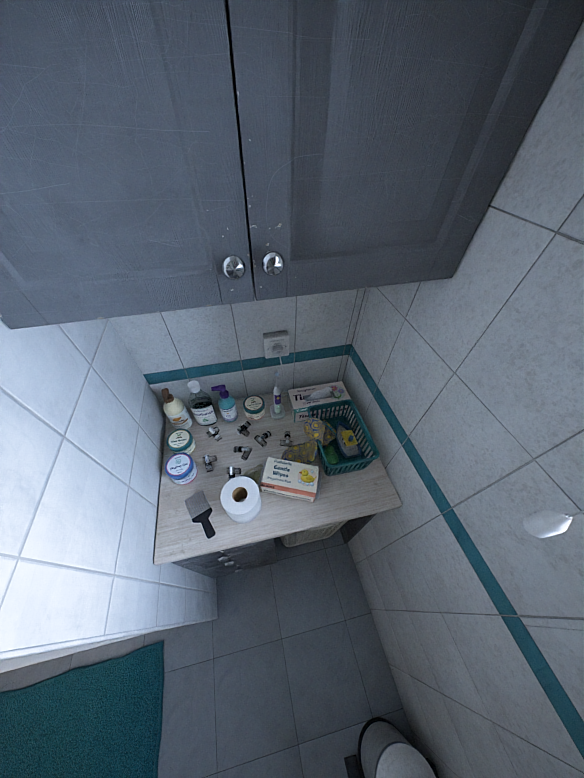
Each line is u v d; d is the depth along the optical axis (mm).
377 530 1047
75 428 504
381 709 1102
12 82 230
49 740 1051
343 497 823
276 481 799
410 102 293
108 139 267
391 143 318
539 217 343
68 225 313
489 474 486
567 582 386
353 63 263
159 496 830
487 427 473
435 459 628
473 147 344
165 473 878
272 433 977
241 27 232
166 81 251
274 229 362
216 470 884
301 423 1005
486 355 451
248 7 226
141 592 637
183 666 1188
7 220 299
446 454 588
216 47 238
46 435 431
